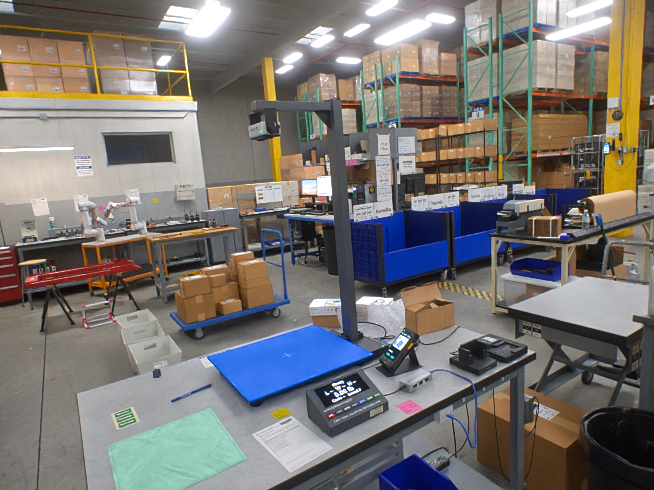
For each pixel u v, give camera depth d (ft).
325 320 6.700
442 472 6.339
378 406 4.190
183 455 3.828
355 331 5.787
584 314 7.346
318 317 6.731
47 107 22.282
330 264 21.589
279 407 4.503
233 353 5.537
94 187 23.945
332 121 5.283
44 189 22.668
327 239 21.329
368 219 19.245
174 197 26.399
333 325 6.670
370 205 19.223
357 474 6.096
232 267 16.037
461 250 18.986
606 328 6.697
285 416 4.322
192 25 22.886
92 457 3.911
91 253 24.210
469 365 4.906
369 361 5.412
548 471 6.348
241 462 3.677
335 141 5.300
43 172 22.565
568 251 12.257
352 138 20.675
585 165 34.765
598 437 5.854
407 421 4.133
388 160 20.029
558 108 58.695
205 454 3.817
